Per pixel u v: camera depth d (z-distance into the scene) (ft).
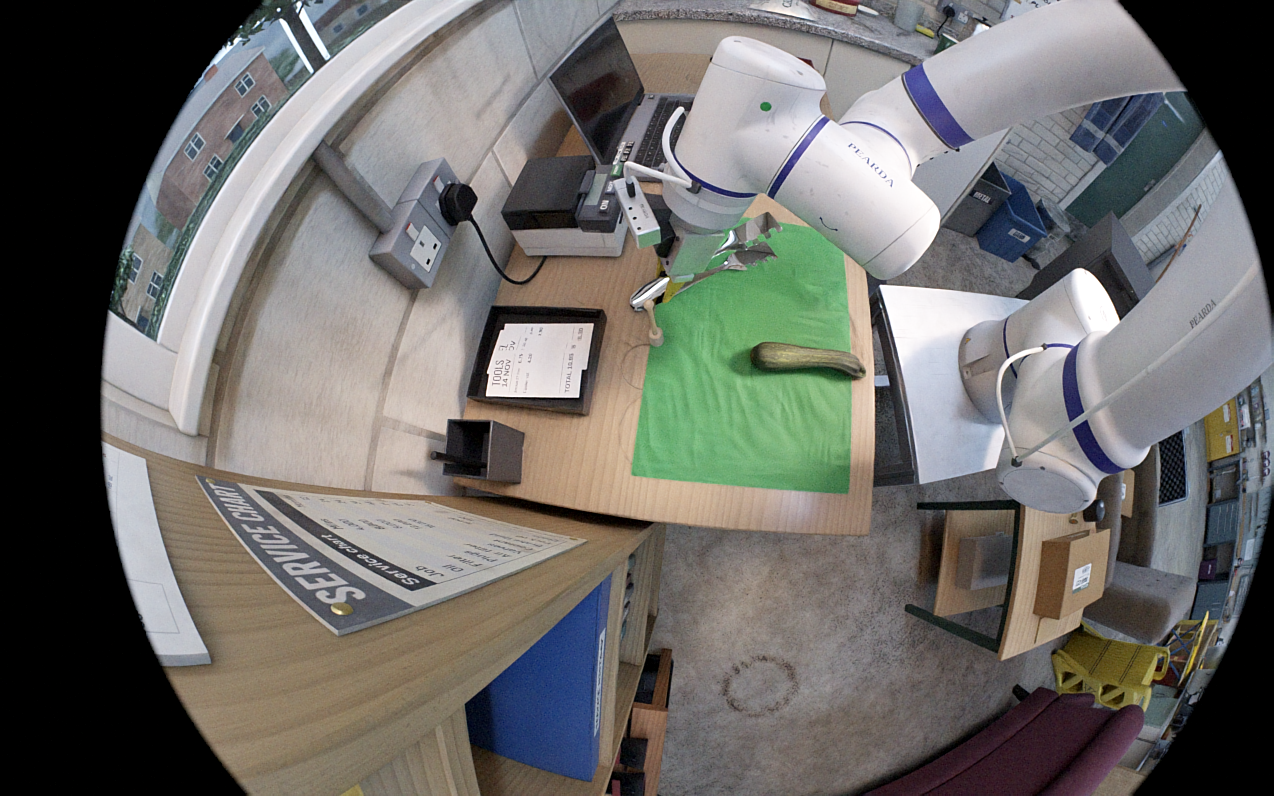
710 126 0.826
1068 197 3.634
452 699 0.224
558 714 0.985
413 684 0.186
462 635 0.311
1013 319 1.394
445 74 0.882
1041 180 3.743
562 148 2.087
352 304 0.885
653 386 1.667
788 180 0.862
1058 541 1.783
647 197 1.135
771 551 3.764
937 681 3.238
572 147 2.085
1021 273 4.711
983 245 4.678
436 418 1.486
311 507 0.498
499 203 1.688
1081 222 4.375
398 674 0.188
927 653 3.365
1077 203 3.999
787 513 1.536
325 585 0.252
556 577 0.656
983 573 2.810
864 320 1.750
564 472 1.581
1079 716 1.333
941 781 2.038
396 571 0.403
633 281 1.801
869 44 1.983
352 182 0.659
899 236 0.829
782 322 1.739
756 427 1.621
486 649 0.306
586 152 2.064
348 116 0.546
